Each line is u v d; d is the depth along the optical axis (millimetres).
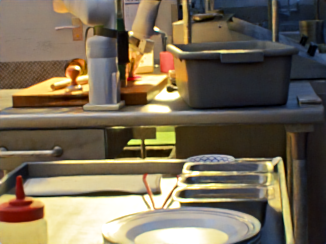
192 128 3299
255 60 2492
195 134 3301
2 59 6424
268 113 2508
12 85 6442
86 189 1807
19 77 6427
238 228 1260
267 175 1619
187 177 1638
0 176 6317
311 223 3300
